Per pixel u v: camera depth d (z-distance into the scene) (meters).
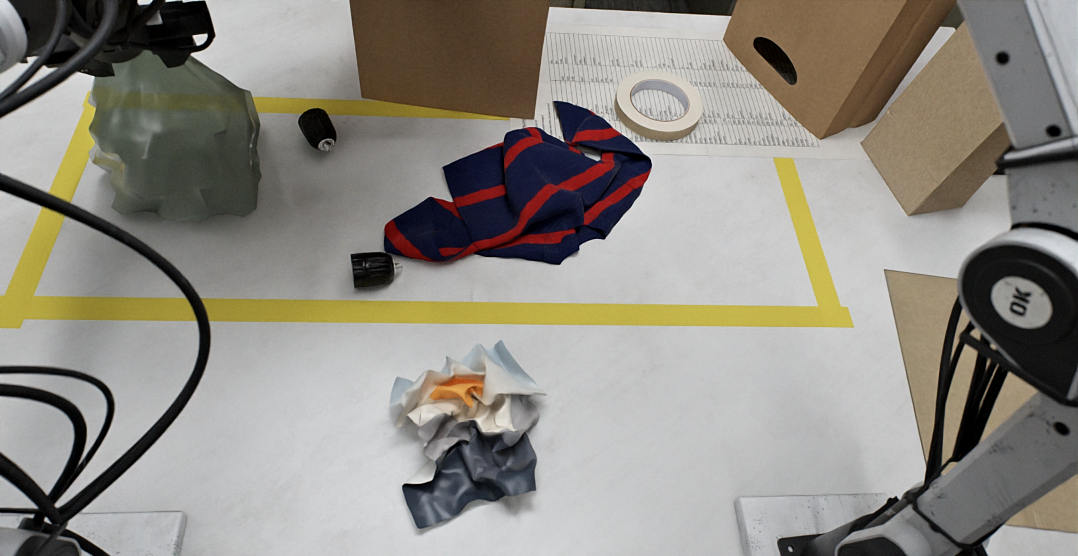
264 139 0.873
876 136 0.938
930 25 0.849
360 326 0.748
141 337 0.718
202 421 0.678
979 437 0.484
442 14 0.805
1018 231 0.329
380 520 0.645
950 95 0.826
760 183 0.911
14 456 0.645
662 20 1.071
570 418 0.715
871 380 0.771
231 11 0.991
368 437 0.685
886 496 0.685
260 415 0.687
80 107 0.872
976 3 0.316
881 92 0.932
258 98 0.908
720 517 0.675
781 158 0.938
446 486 0.661
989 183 0.950
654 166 0.910
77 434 0.432
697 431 0.720
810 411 0.744
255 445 0.671
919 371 0.781
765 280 0.829
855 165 0.945
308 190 0.837
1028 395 0.777
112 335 0.717
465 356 0.740
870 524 0.538
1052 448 0.371
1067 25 0.300
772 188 0.908
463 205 0.841
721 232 0.862
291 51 0.960
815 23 0.891
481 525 0.651
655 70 0.982
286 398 0.698
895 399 0.761
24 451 0.648
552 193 0.816
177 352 0.713
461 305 0.773
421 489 0.657
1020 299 0.330
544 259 0.809
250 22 0.983
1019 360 0.345
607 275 0.812
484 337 0.755
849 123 0.973
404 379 0.696
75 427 0.425
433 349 0.742
